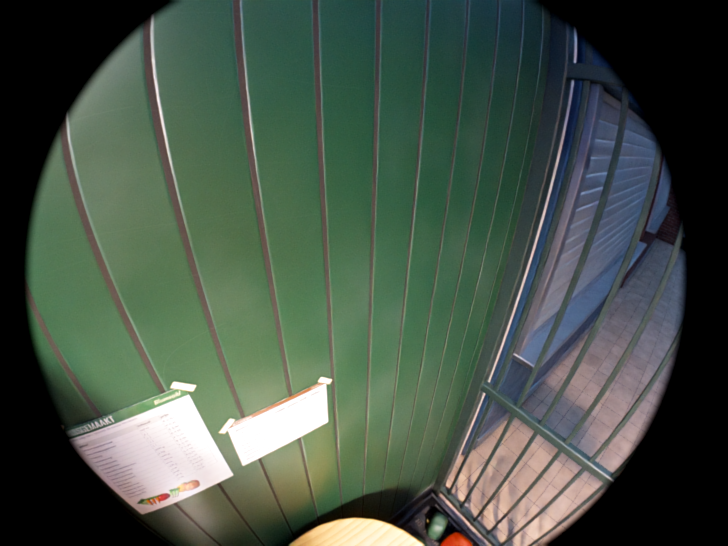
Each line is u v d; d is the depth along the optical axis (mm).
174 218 326
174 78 267
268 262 422
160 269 339
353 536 803
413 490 1415
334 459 779
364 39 361
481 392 1150
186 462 479
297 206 411
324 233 457
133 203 294
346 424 734
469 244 715
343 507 982
